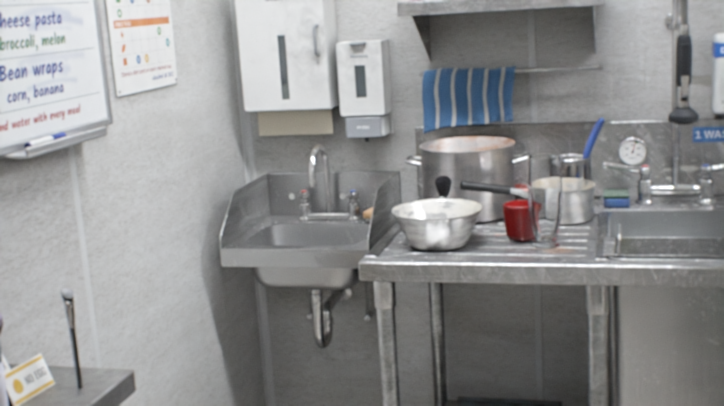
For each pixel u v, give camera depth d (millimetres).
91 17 2012
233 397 2771
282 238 2768
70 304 1453
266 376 3018
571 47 2561
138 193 2230
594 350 2020
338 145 2794
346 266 2439
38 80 1828
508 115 2573
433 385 2784
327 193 2760
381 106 2626
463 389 2862
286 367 3002
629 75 2539
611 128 2552
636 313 2019
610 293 2039
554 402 2618
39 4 1832
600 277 1972
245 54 2674
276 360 3006
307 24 2608
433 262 2065
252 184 2739
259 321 2967
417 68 2683
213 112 2643
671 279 1935
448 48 2648
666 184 2547
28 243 1816
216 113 2663
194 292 2521
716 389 2013
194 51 2527
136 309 2219
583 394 2768
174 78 2399
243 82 2694
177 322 2423
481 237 2272
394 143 2748
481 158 2374
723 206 2399
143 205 2253
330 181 2759
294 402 3022
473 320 2806
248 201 2709
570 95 2590
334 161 2808
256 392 2945
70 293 1451
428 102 2619
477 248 2177
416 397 2908
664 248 2139
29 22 1801
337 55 2626
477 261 2051
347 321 2912
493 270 2028
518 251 2131
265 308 2972
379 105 2627
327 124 2722
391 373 2156
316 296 2641
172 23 2403
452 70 2590
